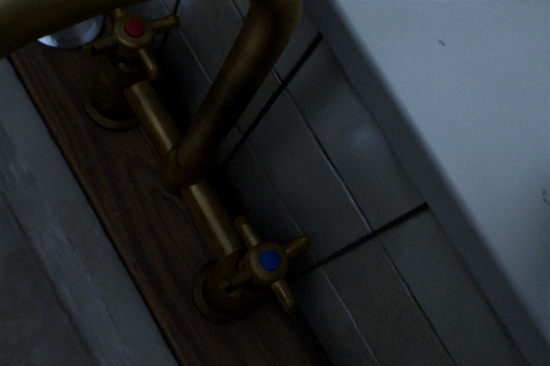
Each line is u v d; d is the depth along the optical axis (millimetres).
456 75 319
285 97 425
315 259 491
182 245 537
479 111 317
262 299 468
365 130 370
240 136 504
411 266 391
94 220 531
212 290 492
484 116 317
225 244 473
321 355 545
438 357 409
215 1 447
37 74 544
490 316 351
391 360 460
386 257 410
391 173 368
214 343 521
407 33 318
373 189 389
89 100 541
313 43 379
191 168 457
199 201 477
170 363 516
